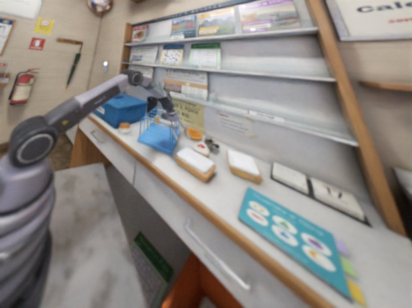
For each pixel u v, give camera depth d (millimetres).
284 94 623
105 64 1821
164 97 653
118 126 800
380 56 497
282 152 581
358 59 526
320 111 543
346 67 540
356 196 449
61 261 304
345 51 552
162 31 1266
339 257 294
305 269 276
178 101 969
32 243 250
